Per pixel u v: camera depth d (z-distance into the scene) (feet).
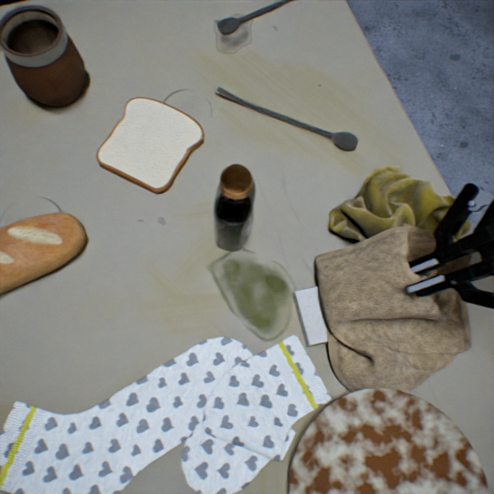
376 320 1.802
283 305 1.901
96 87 2.185
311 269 1.958
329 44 2.335
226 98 2.205
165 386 1.774
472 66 5.361
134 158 2.030
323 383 1.815
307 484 1.662
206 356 1.816
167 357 1.815
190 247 1.961
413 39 5.441
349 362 1.760
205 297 1.897
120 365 1.797
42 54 1.819
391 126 2.202
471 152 5.002
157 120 2.096
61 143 2.084
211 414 1.721
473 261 2.008
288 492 1.690
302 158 2.125
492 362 1.876
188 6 2.363
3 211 1.969
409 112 5.123
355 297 1.668
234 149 2.121
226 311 1.883
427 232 1.869
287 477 1.705
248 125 2.165
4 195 1.992
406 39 5.436
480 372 1.861
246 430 1.687
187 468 1.691
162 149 2.051
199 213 2.013
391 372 1.711
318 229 2.018
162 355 1.816
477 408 1.817
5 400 1.738
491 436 1.788
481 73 5.336
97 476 1.664
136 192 2.028
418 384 1.781
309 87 2.249
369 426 1.755
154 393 1.764
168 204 2.018
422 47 5.411
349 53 2.324
